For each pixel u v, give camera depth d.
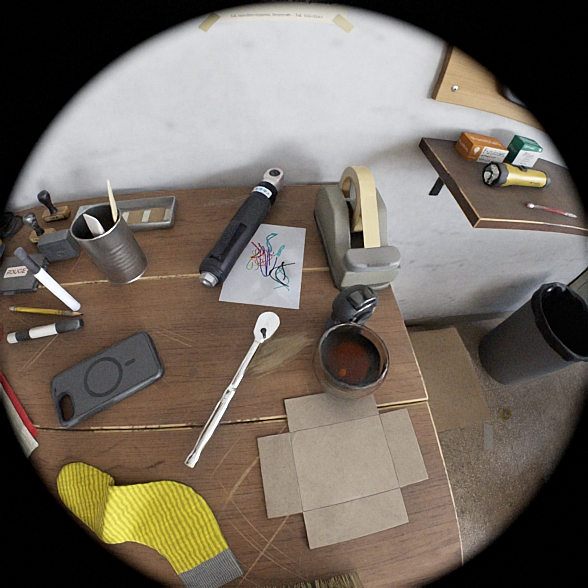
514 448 1.095
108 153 0.466
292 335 0.392
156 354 0.353
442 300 1.173
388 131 0.500
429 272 0.963
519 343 1.051
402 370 0.376
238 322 0.397
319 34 0.347
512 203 0.424
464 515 0.954
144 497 0.270
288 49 0.365
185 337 0.380
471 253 0.885
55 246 0.407
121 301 0.402
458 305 1.239
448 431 1.130
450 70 0.381
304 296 0.428
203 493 0.285
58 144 0.422
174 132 0.457
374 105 0.454
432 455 0.320
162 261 0.445
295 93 0.426
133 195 0.527
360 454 0.316
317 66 0.391
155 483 0.280
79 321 0.363
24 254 0.277
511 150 0.490
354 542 0.269
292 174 0.568
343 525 0.276
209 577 0.238
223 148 0.499
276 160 0.536
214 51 0.353
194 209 0.513
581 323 0.993
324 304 0.422
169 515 0.266
